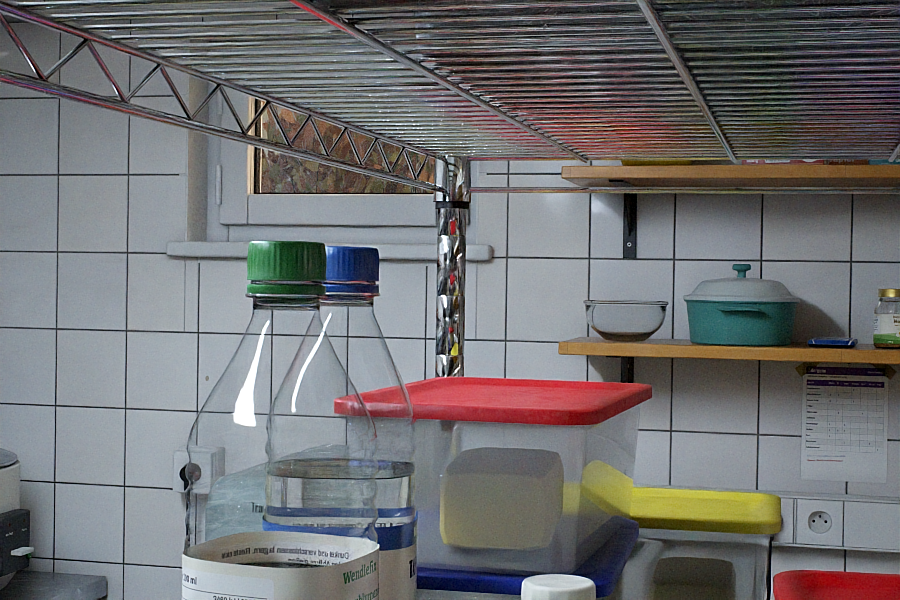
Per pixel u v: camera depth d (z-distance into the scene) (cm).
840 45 61.7
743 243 257.4
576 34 59.5
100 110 287.9
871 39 59.1
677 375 260.5
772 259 256.2
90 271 288.8
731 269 258.0
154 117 66.0
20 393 292.9
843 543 248.8
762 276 256.7
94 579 283.8
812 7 52.4
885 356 228.7
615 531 95.2
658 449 261.5
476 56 65.7
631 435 262.7
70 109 289.5
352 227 285.2
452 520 84.1
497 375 268.6
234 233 291.3
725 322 237.2
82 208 289.0
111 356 287.8
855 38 59.2
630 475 262.8
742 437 257.8
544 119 90.3
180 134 283.7
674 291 260.6
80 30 59.0
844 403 253.3
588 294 264.5
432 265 271.5
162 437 285.3
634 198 261.5
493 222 268.5
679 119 88.3
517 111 85.7
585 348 240.4
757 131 94.6
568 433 265.5
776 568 256.6
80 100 59.4
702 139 100.4
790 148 106.2
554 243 265.8
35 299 291.8
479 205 269.1
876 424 252.0
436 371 118.9
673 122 90.8
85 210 288.9
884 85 73.3
